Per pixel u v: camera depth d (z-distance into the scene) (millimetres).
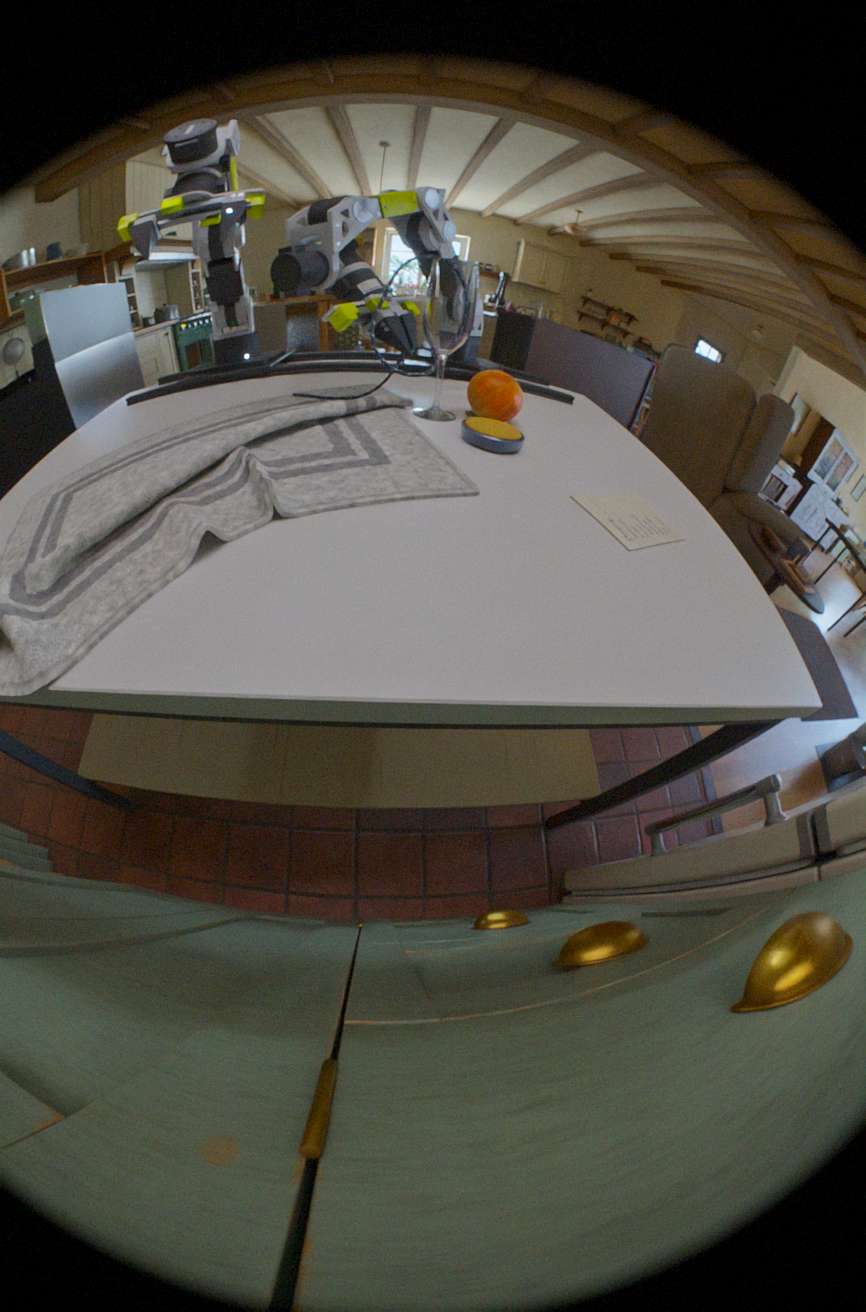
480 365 507
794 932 72
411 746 698
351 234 181
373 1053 108
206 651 185
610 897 555
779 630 262
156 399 470
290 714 193
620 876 539
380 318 280
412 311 316
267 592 209
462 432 341
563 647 207
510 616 215
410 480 280
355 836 815
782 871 227
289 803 623
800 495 2482
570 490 315
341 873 769
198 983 179
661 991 120
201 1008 139
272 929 465
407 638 200
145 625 191
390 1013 160
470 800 654
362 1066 96
